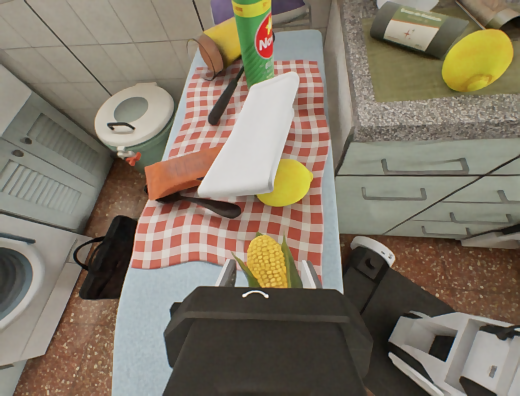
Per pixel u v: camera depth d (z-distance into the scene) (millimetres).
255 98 366
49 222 1134
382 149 446
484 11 421
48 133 1132
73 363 1073
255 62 414
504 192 578
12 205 992
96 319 1143
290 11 585
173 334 117
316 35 551
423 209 716
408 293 884
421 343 650
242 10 342
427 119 354
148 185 376
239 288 132
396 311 863
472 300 995
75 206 1262
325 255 325
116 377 292
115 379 291
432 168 497
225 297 125
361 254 935
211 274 333
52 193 1147
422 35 386
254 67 423
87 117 1229
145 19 755
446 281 1035
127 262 1108
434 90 376
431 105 365
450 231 908
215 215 373
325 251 328
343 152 482
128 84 1002
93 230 1368
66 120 1208
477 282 1021
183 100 507
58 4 742
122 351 303
